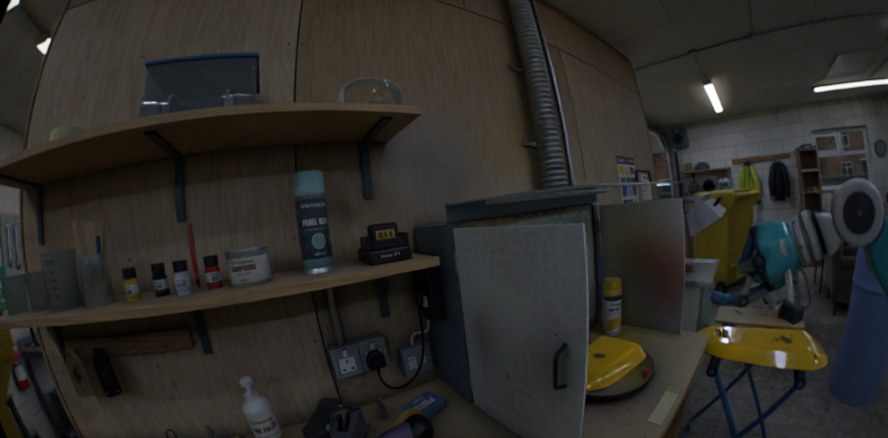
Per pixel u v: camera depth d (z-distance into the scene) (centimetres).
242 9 50.6
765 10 74.2
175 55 41.9
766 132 258.7
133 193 38.6
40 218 19.0
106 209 33.9
